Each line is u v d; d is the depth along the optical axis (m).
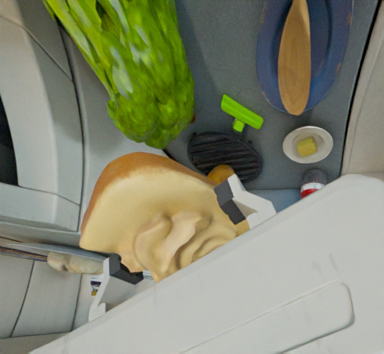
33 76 0.353
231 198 0.118
